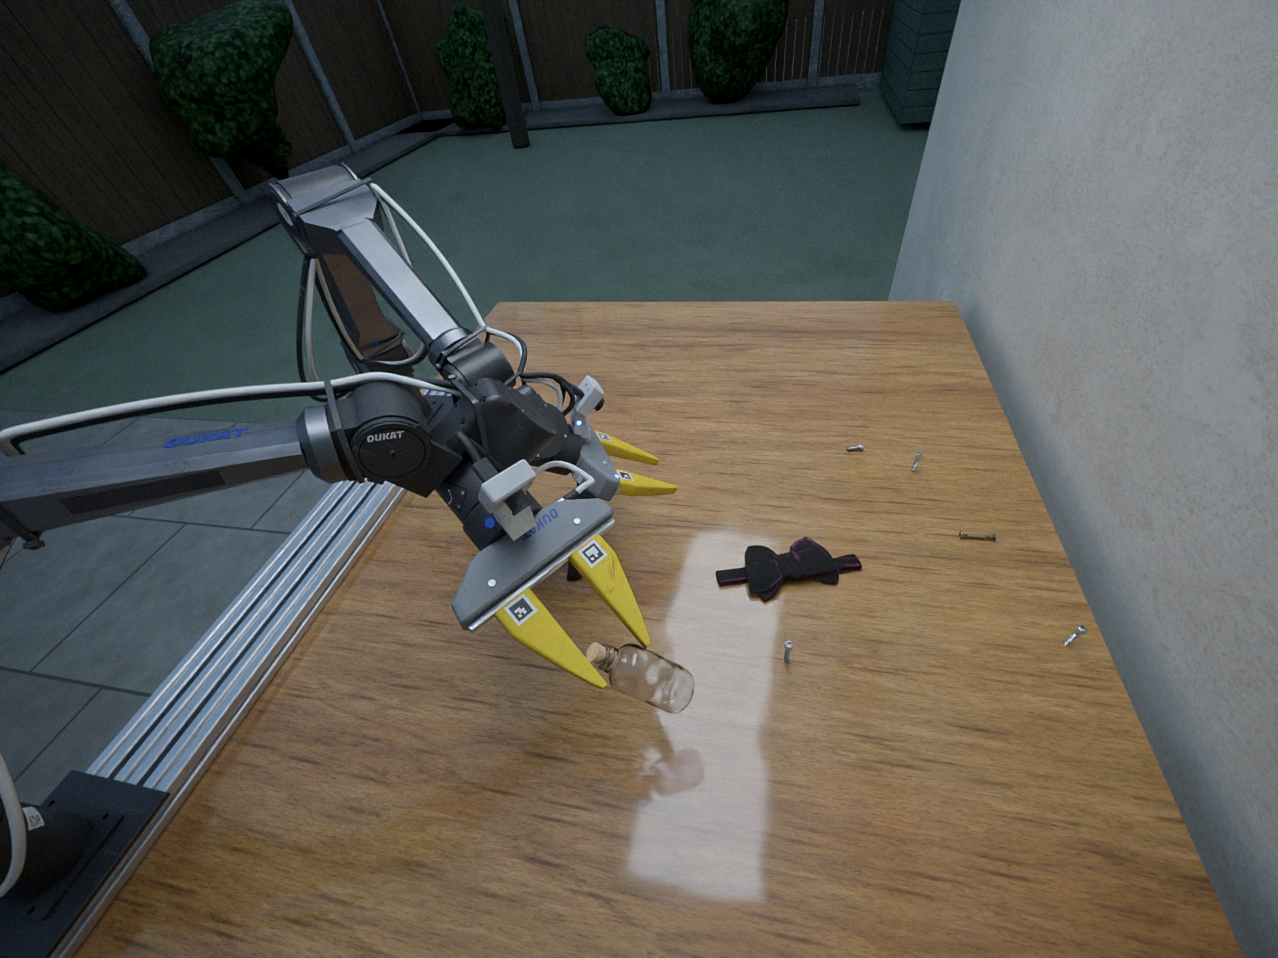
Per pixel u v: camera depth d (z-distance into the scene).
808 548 0.646
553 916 0.434
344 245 0.532
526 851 0.468
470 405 0.390
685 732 0.526
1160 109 0.570
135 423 2.491
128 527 1.971
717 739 0.518
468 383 0.517
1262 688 0.414
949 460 0.756
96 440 2.418
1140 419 0.567
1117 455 0.600
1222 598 0.455
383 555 0.733
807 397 0.893
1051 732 0.494
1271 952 0.395
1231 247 0.470
